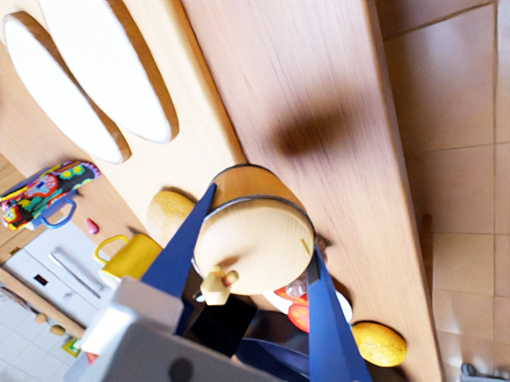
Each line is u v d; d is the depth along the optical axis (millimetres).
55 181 428
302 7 183
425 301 322
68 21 228
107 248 722
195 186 331
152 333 72
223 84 248
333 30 184
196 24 223
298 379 685
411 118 916
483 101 803
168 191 346
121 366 64
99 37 225
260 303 526
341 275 357
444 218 1104
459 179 978
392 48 815
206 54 236
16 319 1877
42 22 264
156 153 322
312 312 162
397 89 879
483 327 1411
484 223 1045
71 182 437
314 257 186
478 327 1427
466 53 750
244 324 506
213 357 77
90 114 300
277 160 278
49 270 1541
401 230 268
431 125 904
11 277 1385
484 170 923
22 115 450
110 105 275
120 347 67
